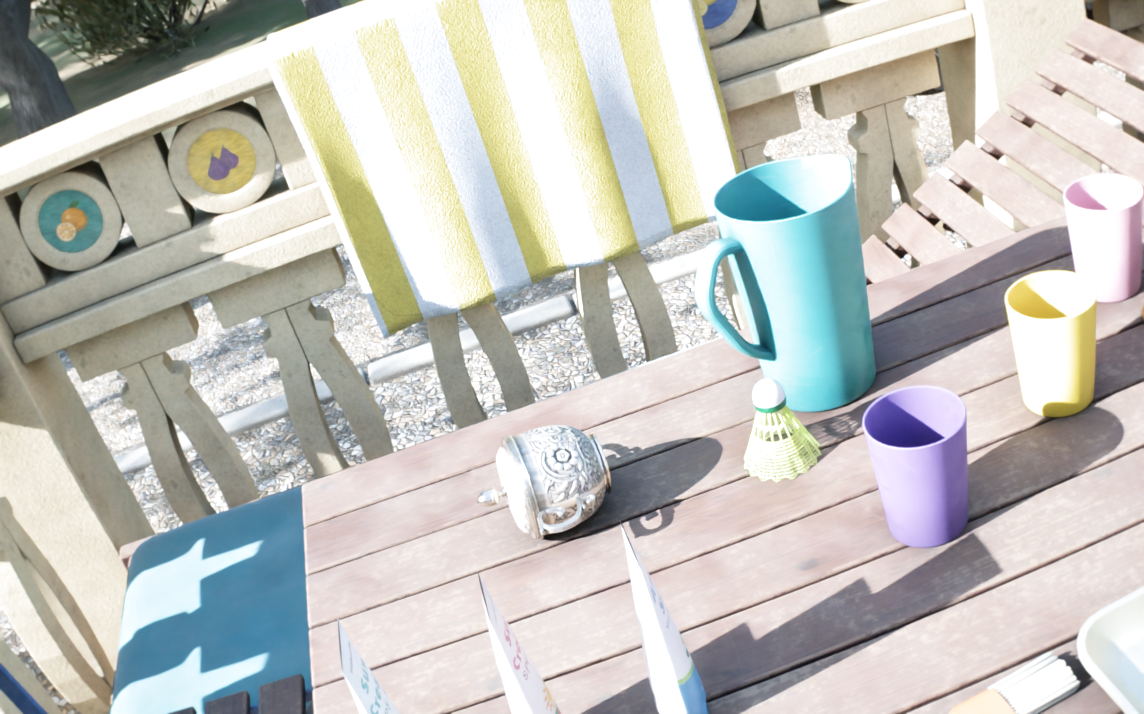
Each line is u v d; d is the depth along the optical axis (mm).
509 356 2087
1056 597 813
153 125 1727
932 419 903
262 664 1584
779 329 1030
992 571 854
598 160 1882
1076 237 1068
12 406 1856
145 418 2000
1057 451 939
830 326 1020
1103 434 938
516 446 994
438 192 1856
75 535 1989
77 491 1951
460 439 1192
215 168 1826
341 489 1174
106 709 1904
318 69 1738
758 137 1988
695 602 917
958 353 1087
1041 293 982
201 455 2054
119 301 1850
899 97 2003
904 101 2013
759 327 1047
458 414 2119
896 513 886
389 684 928
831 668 823
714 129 1905
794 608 882
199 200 1839
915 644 818
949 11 1927
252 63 1749
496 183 1879
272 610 1670
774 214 1084
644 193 1935
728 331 1019
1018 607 817
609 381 1207
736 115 1962
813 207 1074
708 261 990
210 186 1837
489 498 1009
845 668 819
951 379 1058
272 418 2868
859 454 1009
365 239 1879
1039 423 978
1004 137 1854
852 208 991
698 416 1118
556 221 1933
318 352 2011
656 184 1937
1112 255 1052
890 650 821
